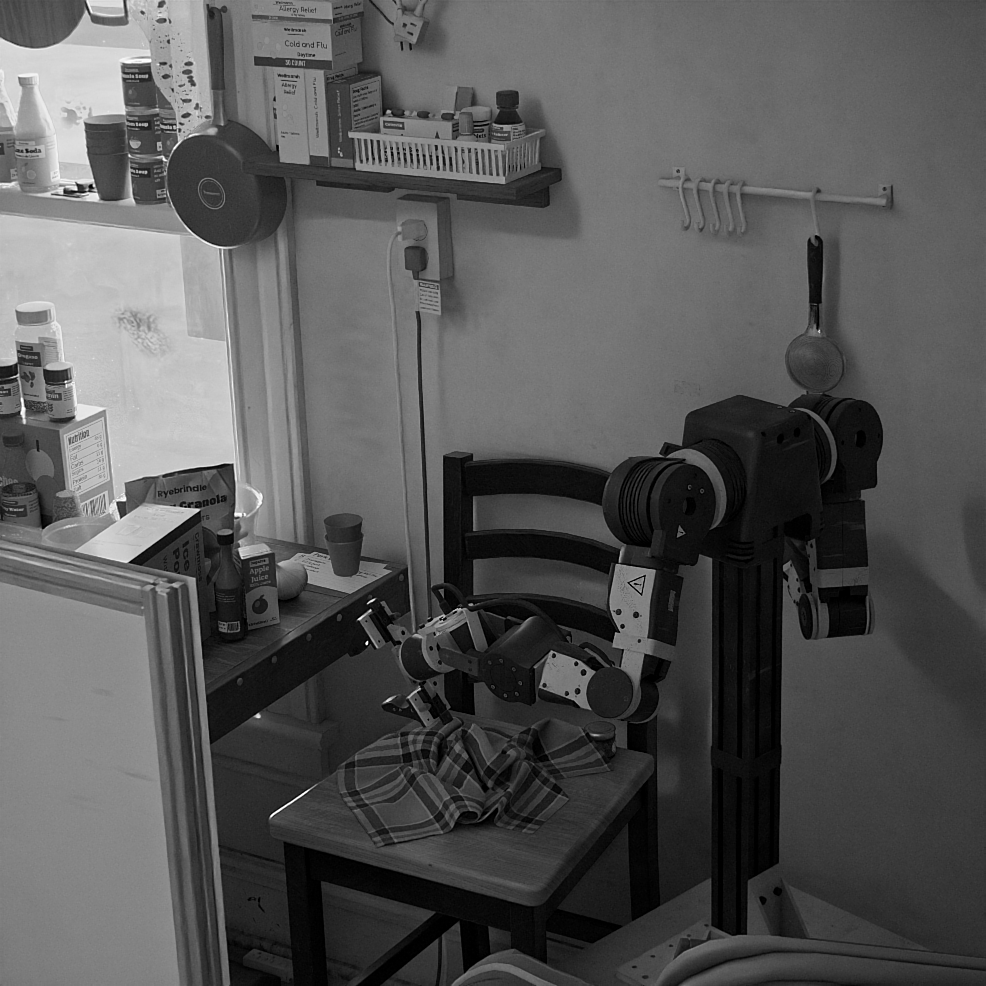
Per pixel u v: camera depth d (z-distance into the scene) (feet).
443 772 10.002
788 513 8.424
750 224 9.626
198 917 4.595
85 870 4.857
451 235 10.440
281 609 10.475
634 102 9.725
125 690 4.609
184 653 4.417
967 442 9.432
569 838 9.580
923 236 9.237
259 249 10.983
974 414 9.374
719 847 9.079
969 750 9.901
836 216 9.408
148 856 4.736
